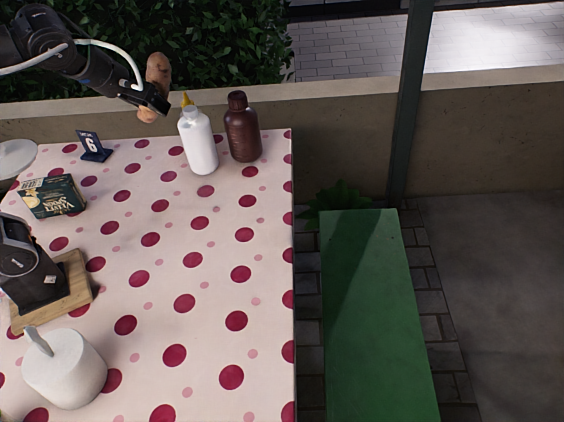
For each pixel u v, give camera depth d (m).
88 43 0.596
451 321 1.524
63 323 0.781
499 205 1.884
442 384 1.373
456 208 1.892
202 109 1.629
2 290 0.772
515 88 1.559
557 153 1.772
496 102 1.601
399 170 1.698
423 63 1.375
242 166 1.050
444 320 1.527
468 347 1.451
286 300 0.777
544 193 1.912
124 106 1.658
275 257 0.847
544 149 1.757
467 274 1.651
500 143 1.737
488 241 1.752
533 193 1.917
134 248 0.893
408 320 1.057
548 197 1.893
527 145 1.743
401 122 1.536
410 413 0.908
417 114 1.640
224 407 0.654
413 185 1.904
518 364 1.398
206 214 0.945
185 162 1.079
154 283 0.827
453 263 1.691
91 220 0.961
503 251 1.712
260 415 0.642
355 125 1.678
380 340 1.027
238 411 0.649
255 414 0.644
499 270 1.652
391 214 1.305
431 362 1.427
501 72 1.609
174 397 0.671
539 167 1.826
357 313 1.082
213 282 0.817
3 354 0.747
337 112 1.636
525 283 1.603
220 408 0.654
